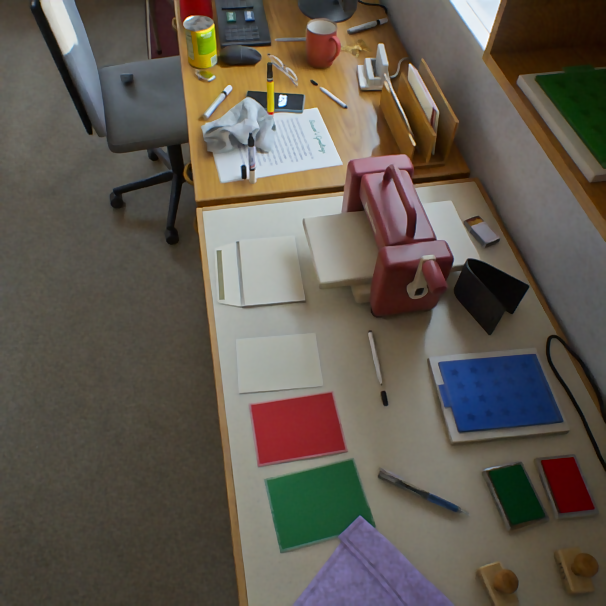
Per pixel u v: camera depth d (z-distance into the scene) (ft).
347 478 2.695
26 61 9.063
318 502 2.625
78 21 5.649
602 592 2.435
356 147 4.204
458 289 3.305
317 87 4.644
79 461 5.228
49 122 8.159
